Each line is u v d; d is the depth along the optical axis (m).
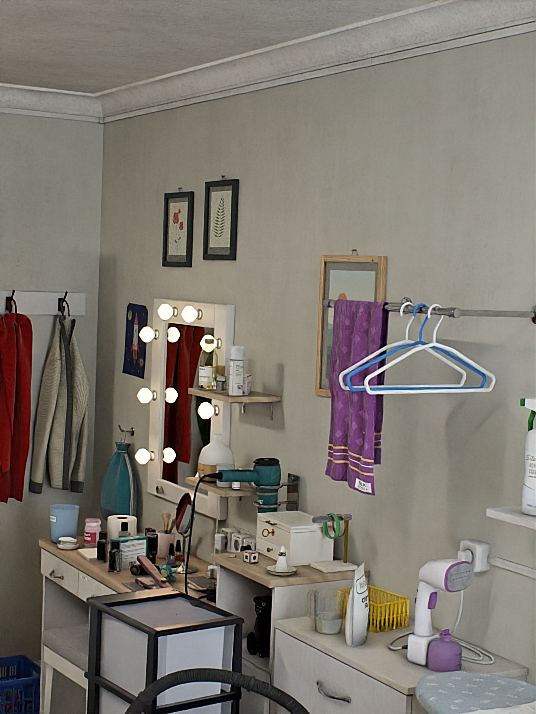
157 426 4.932
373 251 3.728
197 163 4.715
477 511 3.318
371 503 3.737
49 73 4.847
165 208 4.910
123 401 5.305
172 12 3.609
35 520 5.475
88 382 5.401
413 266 3.559
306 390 4.051
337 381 3.375
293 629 3.397
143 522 5.131
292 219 4.126
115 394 5.378
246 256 4.391
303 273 4.067
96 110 5.452
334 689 3.221
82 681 4.445
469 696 2.785
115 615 3.456
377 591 3.570
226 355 4.457
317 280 3.994
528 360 3.148
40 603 5.518
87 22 3.807
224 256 4.493
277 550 3.807
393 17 3.498
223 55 4.289
